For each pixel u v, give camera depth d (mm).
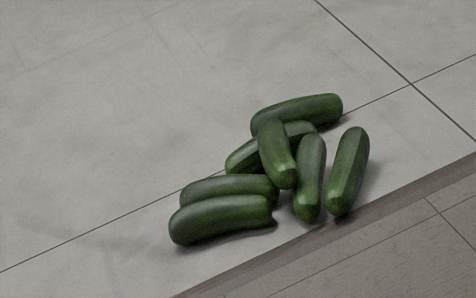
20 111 2168
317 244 1603
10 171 1993
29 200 1899
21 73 2302
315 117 1824
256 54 2108
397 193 1650
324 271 1554
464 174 1647
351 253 1570
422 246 1543
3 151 2058
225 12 2285
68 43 2359
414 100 1843
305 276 1556
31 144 2052
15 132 2105
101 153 1962
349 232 1608
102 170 1916
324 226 1633
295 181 1640
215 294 1572
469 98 1806
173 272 1639
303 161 1689
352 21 2116
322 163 1699
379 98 1875
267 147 1695
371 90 1902
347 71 1973
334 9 2174
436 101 1824
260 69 2058
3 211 1892
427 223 1580
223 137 1902
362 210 1638
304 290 1533
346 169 1651
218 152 1868
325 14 2167
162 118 2006
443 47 1955
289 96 1955
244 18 2241
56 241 1780
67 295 1659
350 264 1552
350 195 1622
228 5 2308
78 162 1958
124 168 1903
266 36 2156
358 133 1696
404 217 1604
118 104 2089
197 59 2152
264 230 1664
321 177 1683
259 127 1744
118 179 1880
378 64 1965
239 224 1657
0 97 2239
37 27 2467
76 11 2482
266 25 2193
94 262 1708
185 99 2040
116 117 2052
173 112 2013
